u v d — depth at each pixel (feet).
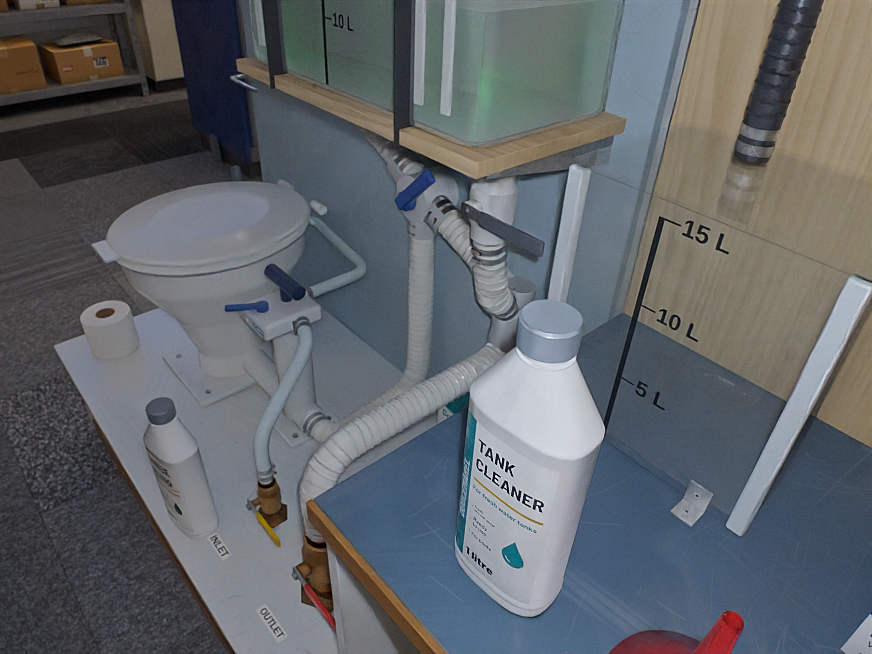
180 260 3.674
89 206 9.112
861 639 1.600
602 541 1.929
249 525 3.632
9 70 11.838
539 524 1.469
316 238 5.124
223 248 3.797
